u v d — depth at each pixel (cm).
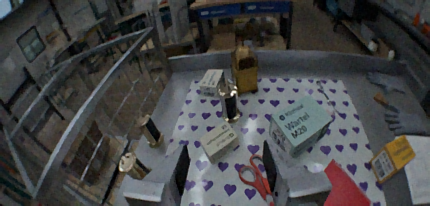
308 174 7.1
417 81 64.4
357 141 32.1
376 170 24.6
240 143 41.3
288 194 6.5
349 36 220.2
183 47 227.7
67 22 365.2
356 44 200.5
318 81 48.5
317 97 45.0
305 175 7.1
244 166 35.8
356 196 23.7
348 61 47.2
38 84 105.2
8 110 69.9
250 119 45.6
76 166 93.0
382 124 31.9
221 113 49.4
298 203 6.6
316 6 342.8
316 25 262.6
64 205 24.6
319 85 47.2
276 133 36.3
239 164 37.6
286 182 7.1
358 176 26.8
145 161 43.5
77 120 31.0
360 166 27.9
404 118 28.8
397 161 18.8
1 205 60.6
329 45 209.5
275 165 9.1
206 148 37.8
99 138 122.6
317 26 259.2
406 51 76.1
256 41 208.8
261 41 194.1
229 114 44.1
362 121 35.1
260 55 56.9
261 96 50.5
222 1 148.8
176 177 9.4
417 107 28.7
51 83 66.7
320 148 34.6
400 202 17.8
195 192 35.2
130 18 242.9
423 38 50.3
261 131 42.2
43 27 286.4
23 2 186.3
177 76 68.7
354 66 47.4
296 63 55.1
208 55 61.8
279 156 9.5
